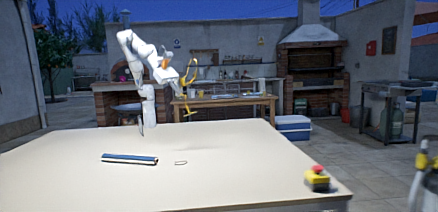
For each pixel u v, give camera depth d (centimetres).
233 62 576.3
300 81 519.5
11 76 487.5
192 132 180.9
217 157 130.2
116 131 193.2
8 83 479.5
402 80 382.9
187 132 181.5
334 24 579.0
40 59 1026.9
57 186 104.6
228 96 378.6
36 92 548.2
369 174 276.8
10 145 443.9
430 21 639.7
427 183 131.8
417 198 226.1
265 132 173.1
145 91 193.7
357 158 323.0
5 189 104.7
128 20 453.9
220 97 371.0
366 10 466.3
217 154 134.5
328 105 596.7
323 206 90.7
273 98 357.7
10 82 484.2
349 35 525.9
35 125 545.0
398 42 394.2
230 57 573.9
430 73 1263.3
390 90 349.5
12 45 496.2
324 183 92.0
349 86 536.7
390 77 415.8
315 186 91.9
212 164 121.4
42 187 104.2
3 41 477.6
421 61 1309.5
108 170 119.6
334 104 542.0
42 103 574.2
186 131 184.3
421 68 1311.4
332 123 505.2
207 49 564.7
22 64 517.5
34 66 539.5
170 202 89.3
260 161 122.7
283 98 546.1
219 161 124.7
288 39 519.7
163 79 142.1
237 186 98.8
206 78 575.8
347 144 377.6
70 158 137.7
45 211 86.2
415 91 352.7
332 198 89.4
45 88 1336.6
